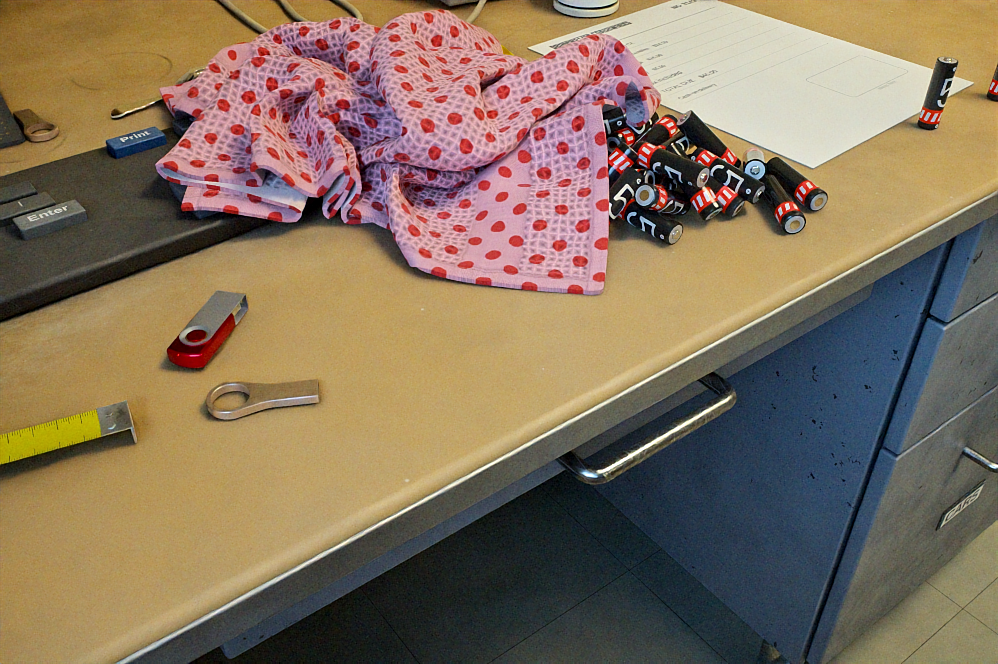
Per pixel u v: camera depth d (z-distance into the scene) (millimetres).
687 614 1223
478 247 540
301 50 678
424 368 462
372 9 866
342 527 384
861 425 844
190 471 407
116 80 736
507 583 1260
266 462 411
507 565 1284
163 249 525
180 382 453
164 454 415
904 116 688
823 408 873
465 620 1214
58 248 516
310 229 563
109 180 577
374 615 1220
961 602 1239
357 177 547
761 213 580
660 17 849
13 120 671
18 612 350
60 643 340
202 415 435
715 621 1215
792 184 588
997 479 1093
